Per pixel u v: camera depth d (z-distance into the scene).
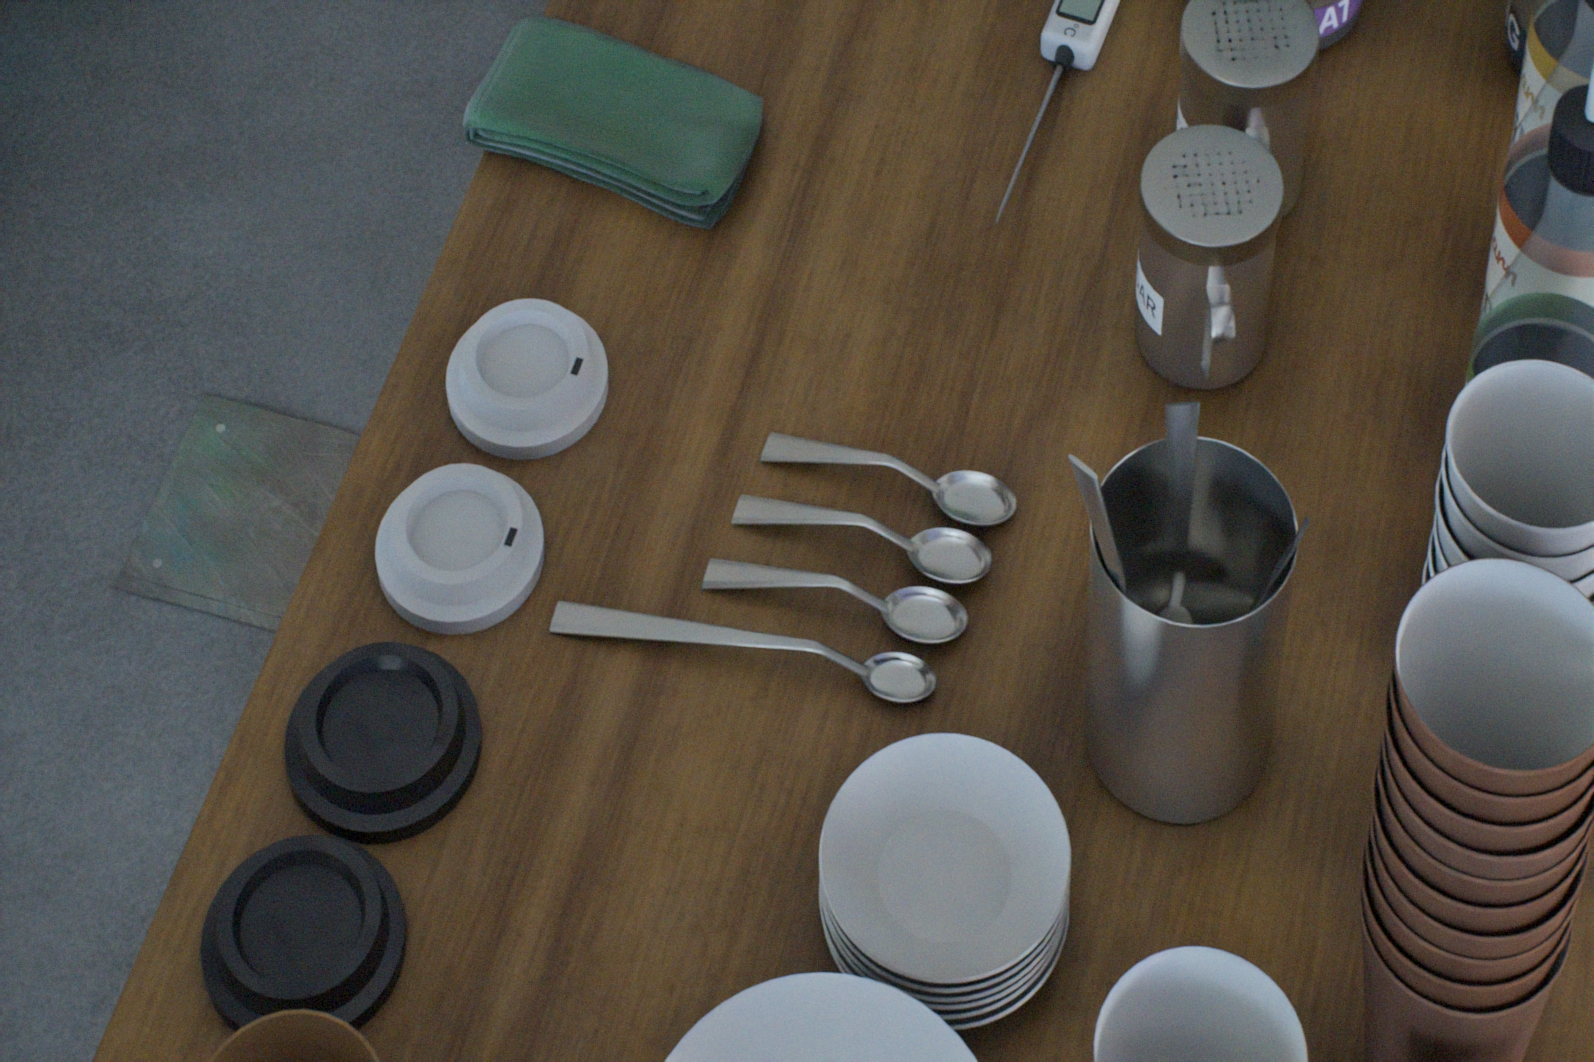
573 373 1.649
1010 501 1.614
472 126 1.762
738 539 1.612
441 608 1.578
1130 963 1.465
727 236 1.732
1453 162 1.751
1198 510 1.506
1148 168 1.625
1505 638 1.296
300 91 3.192
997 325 1.690
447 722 1.525
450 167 3.127
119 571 2.848
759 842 1.507
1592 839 1.498
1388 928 1.318
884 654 1.561
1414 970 1.309
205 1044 1.451
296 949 1.461
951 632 1.571
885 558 1.603
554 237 1.734
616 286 1.713
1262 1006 1.334
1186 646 1.424
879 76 1.800
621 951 1.475
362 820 1.508
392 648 1.551
